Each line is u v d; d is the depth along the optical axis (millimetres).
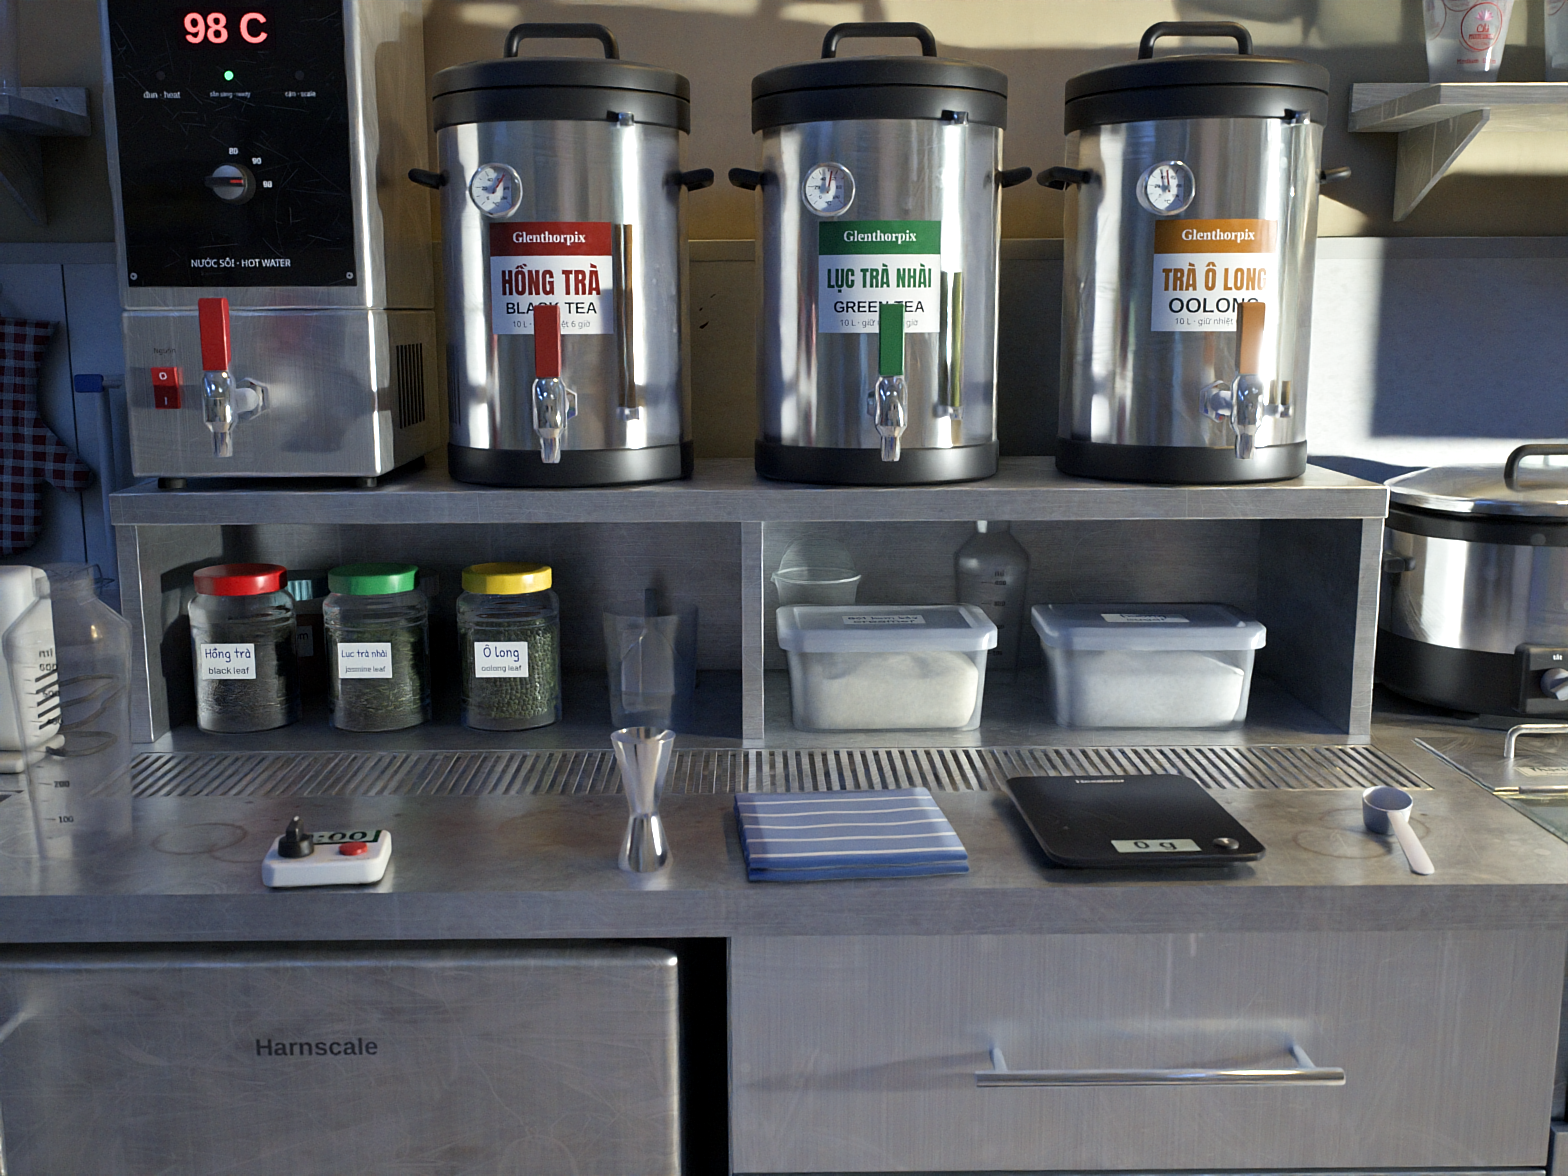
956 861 1129
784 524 1745
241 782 1360
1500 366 1736
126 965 1127
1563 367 1737
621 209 1424
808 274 1442
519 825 1243
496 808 1285
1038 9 1675
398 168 1525
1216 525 1751
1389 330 1728
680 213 1488
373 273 1422
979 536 1750
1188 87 1396
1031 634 1771
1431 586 1539
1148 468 1466
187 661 1575
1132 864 1114
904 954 1126
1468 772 1360
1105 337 1477
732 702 1627
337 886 1113
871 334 1430
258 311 1417
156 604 1494
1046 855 1170
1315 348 1731
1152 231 1431
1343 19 1680
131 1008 1132
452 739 1492
